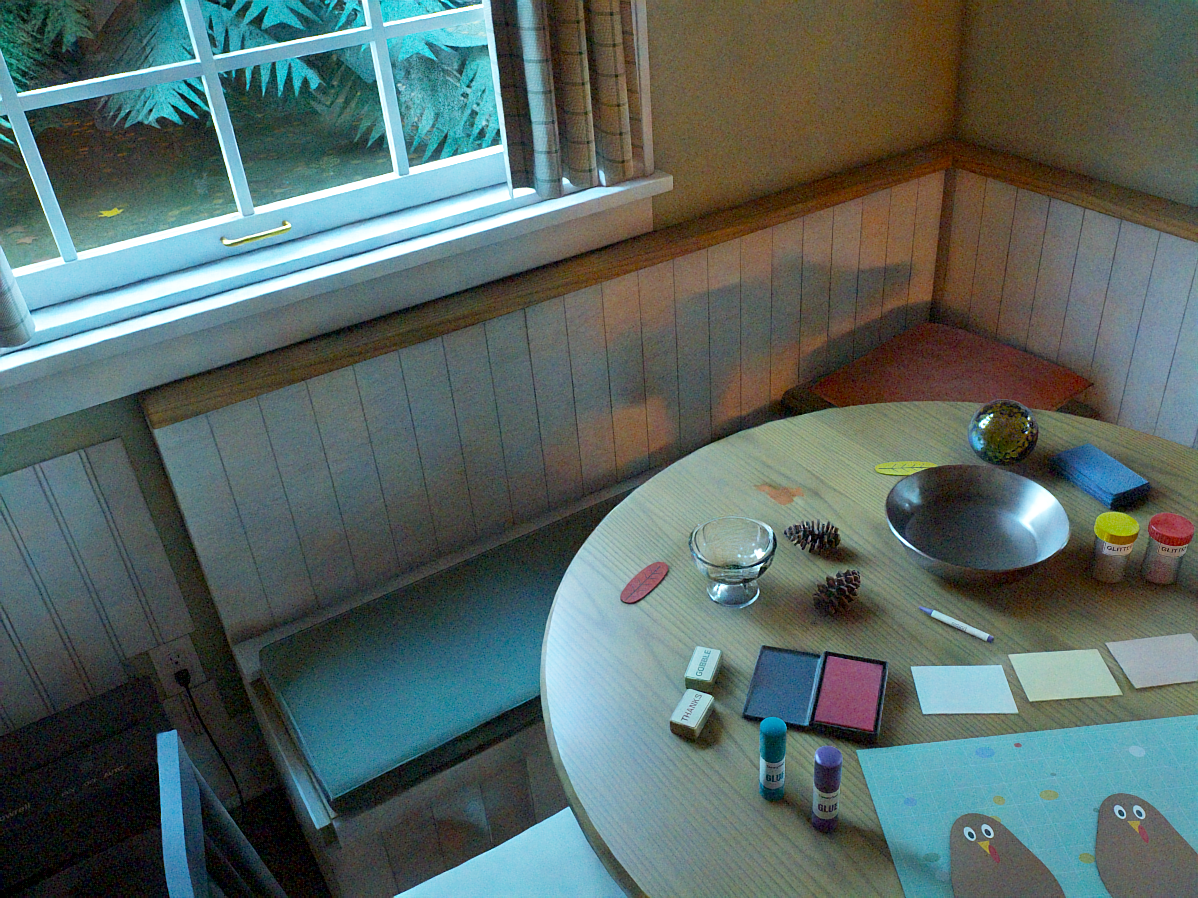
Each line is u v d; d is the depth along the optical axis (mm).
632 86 1711
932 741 1104
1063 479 1465
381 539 1888
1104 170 2032
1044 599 1269
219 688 1926
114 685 1802
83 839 1586
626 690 1195
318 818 1531
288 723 1627
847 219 2162
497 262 1826
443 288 1791
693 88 1903
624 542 1420
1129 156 1978
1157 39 1856
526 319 1847
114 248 1584
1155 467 1472
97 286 1583
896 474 1500
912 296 2380
